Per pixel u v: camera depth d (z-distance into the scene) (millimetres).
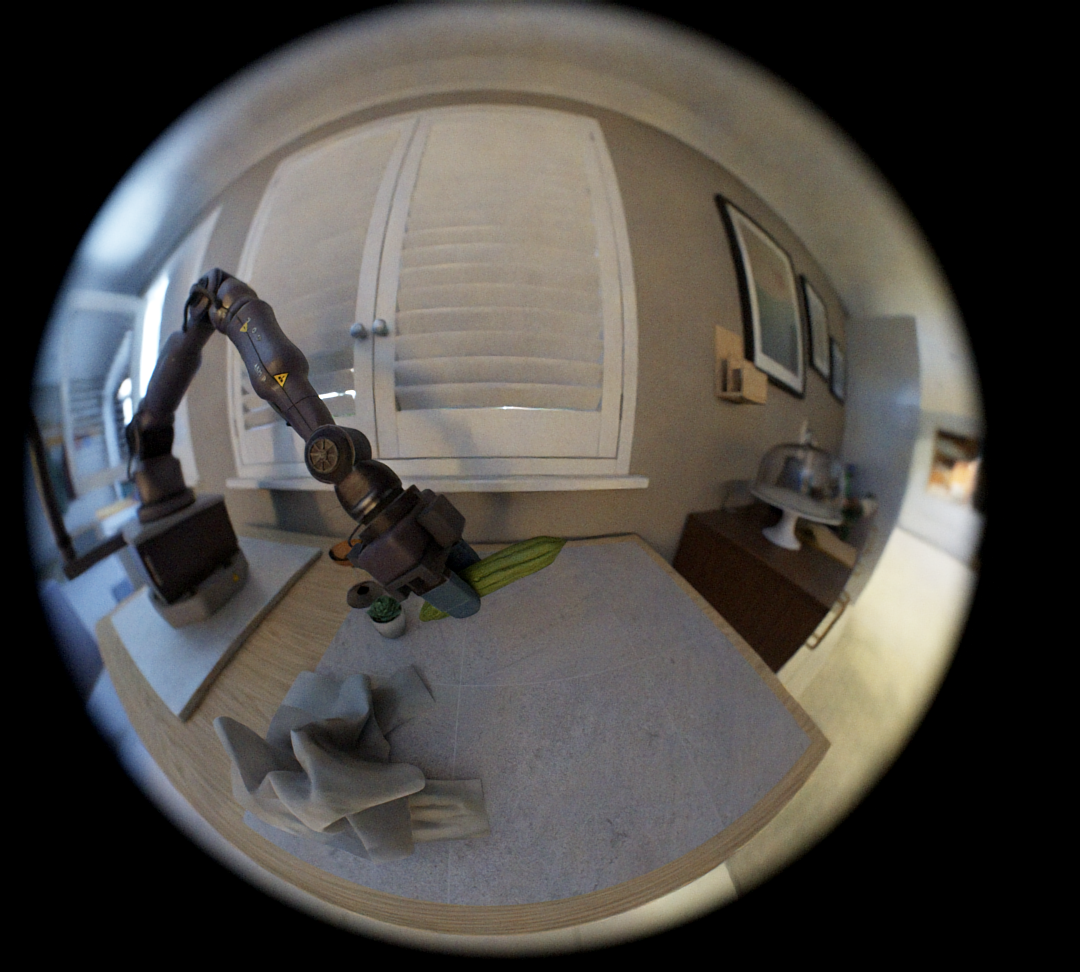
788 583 205
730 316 380
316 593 290
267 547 353
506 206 309
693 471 505
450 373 427
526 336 400
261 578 262
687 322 391
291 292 315
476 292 372
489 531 513
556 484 452
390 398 421
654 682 170
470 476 473
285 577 286
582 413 454
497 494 488
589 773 89
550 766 102
